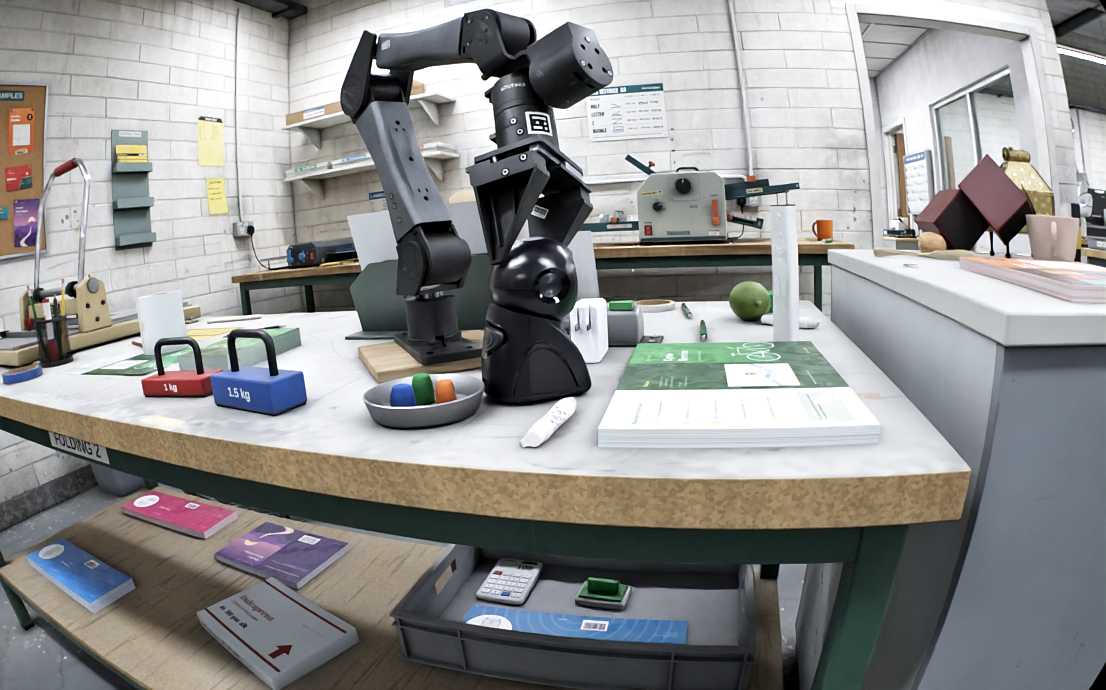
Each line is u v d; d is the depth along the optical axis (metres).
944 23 2.271
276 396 0.552
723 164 2.866
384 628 1.049
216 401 0.594
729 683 0.775
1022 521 0.321
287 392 0.565
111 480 2.091
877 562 0.359
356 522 0.498
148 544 1.332
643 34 2.840
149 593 1.099
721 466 0.372
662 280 3.092
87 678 0.982
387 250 0.958
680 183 2.311
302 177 3.363
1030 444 0.312
